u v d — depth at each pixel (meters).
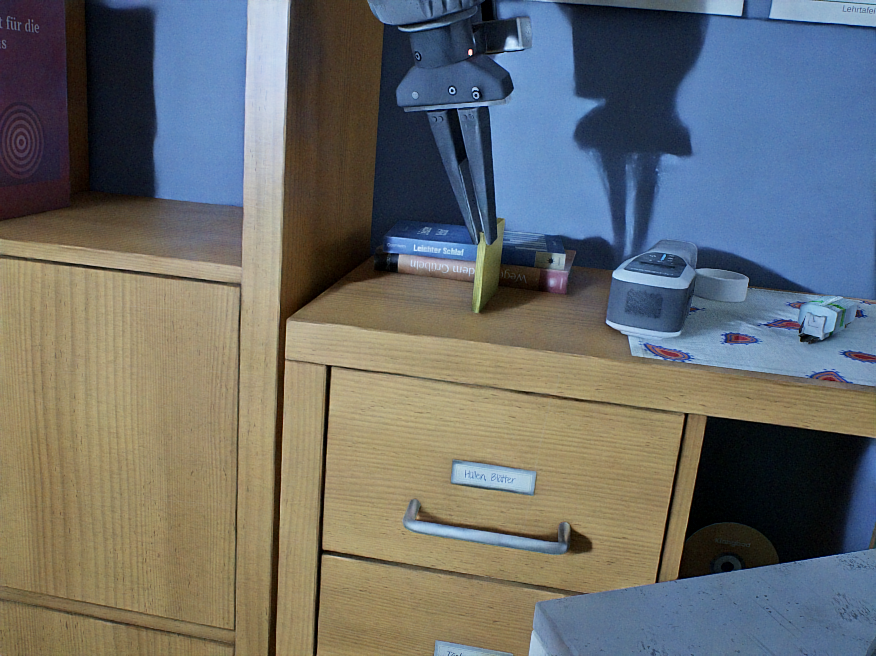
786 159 0.948
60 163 0.919
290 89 0.680
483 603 0.721
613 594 0.413
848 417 0.623
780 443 1.033
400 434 0.693
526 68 0.970
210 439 0.770
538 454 0.677
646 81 0.952
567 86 0.967
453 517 0.704
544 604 0.400
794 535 1.061
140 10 1.028
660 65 0.945
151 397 0.769
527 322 0.728
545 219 1.011
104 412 0.782
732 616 0.403
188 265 0.731
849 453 1.022
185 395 0.762
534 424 0.671
